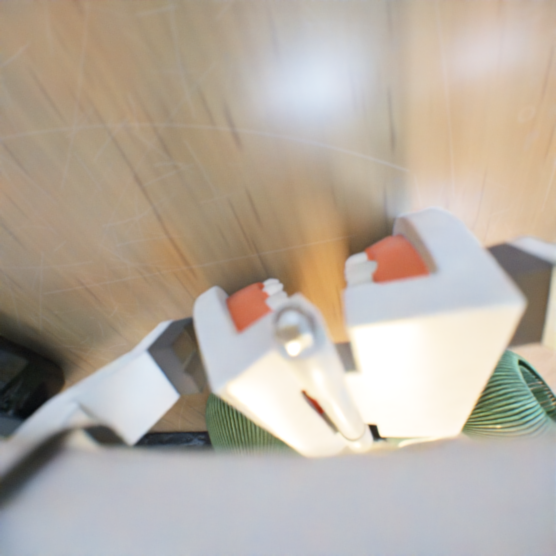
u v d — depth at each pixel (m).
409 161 0.075
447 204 0.086
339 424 0.063
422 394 0.054
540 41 0.056
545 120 0.069
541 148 0.075
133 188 0.073
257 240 0.089
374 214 0.086
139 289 0.098
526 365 0.148
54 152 0.064
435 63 0.059
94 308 0.103
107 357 0.125
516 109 0.067
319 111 0.065
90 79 0.055
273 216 0.084
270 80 0.060
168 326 0.070
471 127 0.070
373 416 0.069
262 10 0.051
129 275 0.094
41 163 0.066
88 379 0.054
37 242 0.081
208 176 0.074
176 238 0.086
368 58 0.058
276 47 0.055
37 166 0.066
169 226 0.083
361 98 0.064
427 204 0.085
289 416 0.055
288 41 0.055
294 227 0.087
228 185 0.076
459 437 0.295
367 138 0.070
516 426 0.111
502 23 0.054
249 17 0.051
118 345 0.120
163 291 0.100
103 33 0.050
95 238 0.083
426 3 0.051
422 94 0.064
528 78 0.062
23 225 0.077
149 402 0.060
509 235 0.097
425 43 0.056
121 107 0.060
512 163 0.078
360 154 0.073
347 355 0.055
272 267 0.097
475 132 0.071
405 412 0.064
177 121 0.064
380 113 0.066
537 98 0.065
